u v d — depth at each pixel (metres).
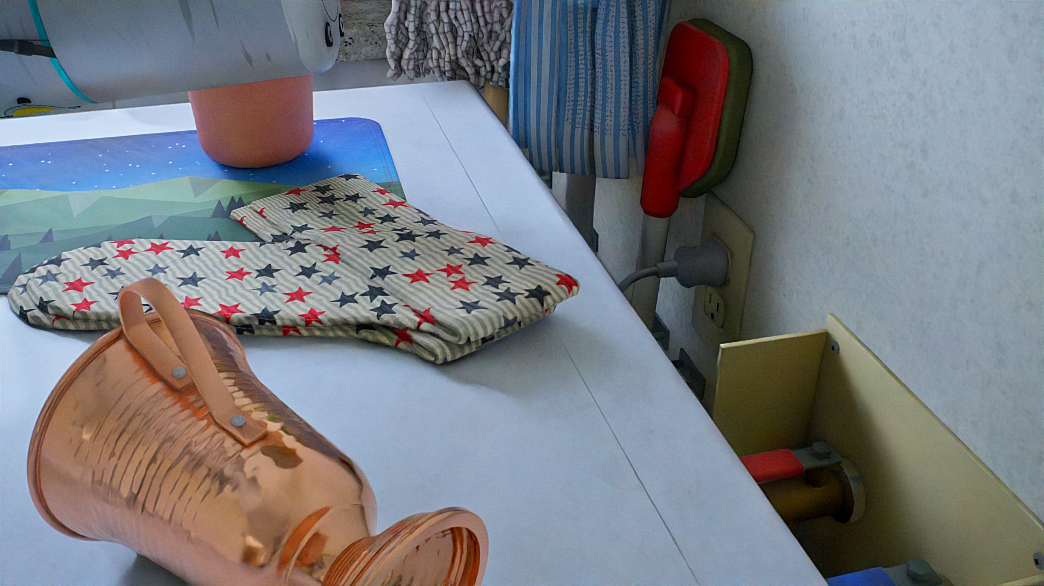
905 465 0.533
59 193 0.630
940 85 0.473
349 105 0.773
